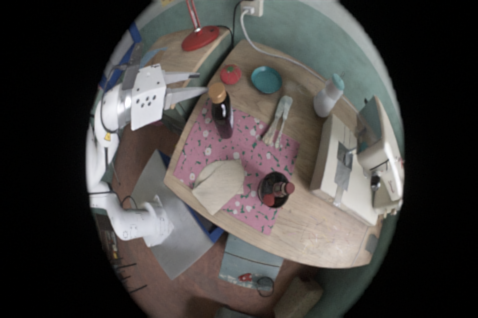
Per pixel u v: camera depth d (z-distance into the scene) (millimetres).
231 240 591
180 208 421
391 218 182
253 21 344
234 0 255
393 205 92
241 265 565
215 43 382
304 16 221
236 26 393
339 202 250
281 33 348
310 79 401
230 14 334
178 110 394
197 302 842
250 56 419
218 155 351
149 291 760
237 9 302
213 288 901
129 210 232
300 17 235
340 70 317
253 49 428
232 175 337
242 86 391
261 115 371
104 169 103
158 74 169
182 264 379
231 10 311
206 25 411
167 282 872
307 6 168
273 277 546
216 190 330
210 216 324
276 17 287
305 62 411
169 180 341
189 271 932
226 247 584
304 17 225
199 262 957
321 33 243
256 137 359
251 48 429
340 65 298
